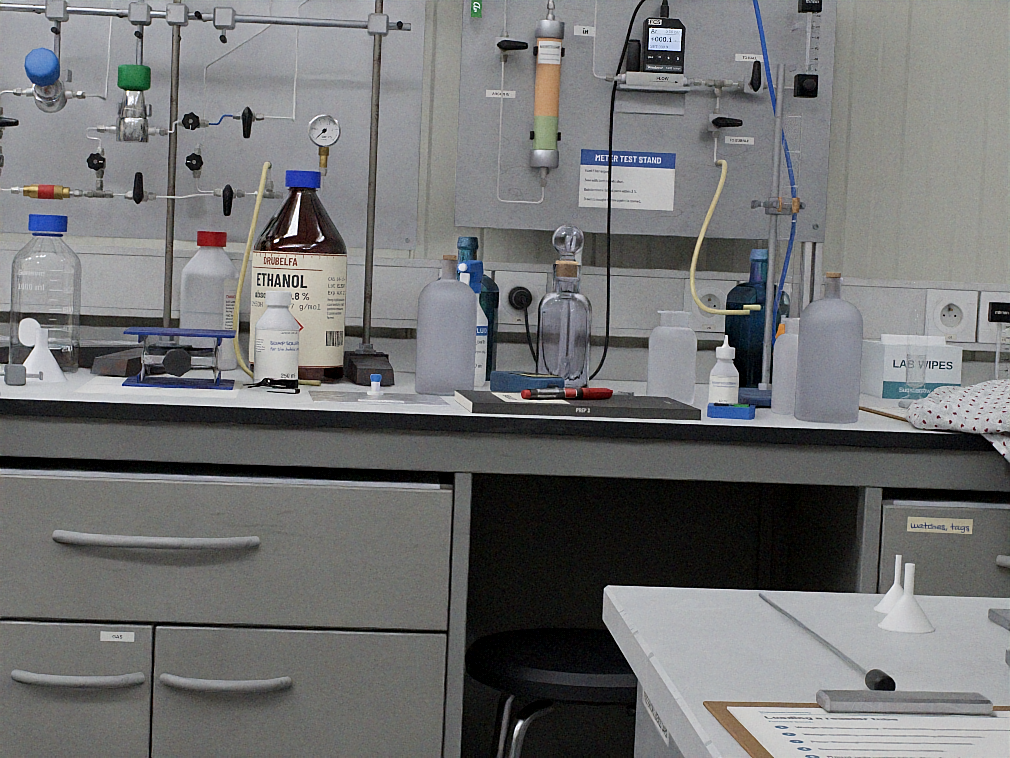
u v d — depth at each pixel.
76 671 2.557
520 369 3.338
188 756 2.573
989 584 2.624
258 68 3.298
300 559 2.565
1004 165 3.387
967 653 1.393
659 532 3.305
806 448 2.599
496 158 3.193
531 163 3.154
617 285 3.307
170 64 3.288
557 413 2.599
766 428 2.580
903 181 3.378
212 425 2.549
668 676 1.276
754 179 3.221
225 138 3.302
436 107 3.321
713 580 3.316
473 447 2.572
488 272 3.289
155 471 2.599
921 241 3.387
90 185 3.293
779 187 3.225
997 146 3.384
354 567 2.570
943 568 2.618
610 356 3.346
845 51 3.357
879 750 1.089
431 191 3.330
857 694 1.184
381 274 3.282
